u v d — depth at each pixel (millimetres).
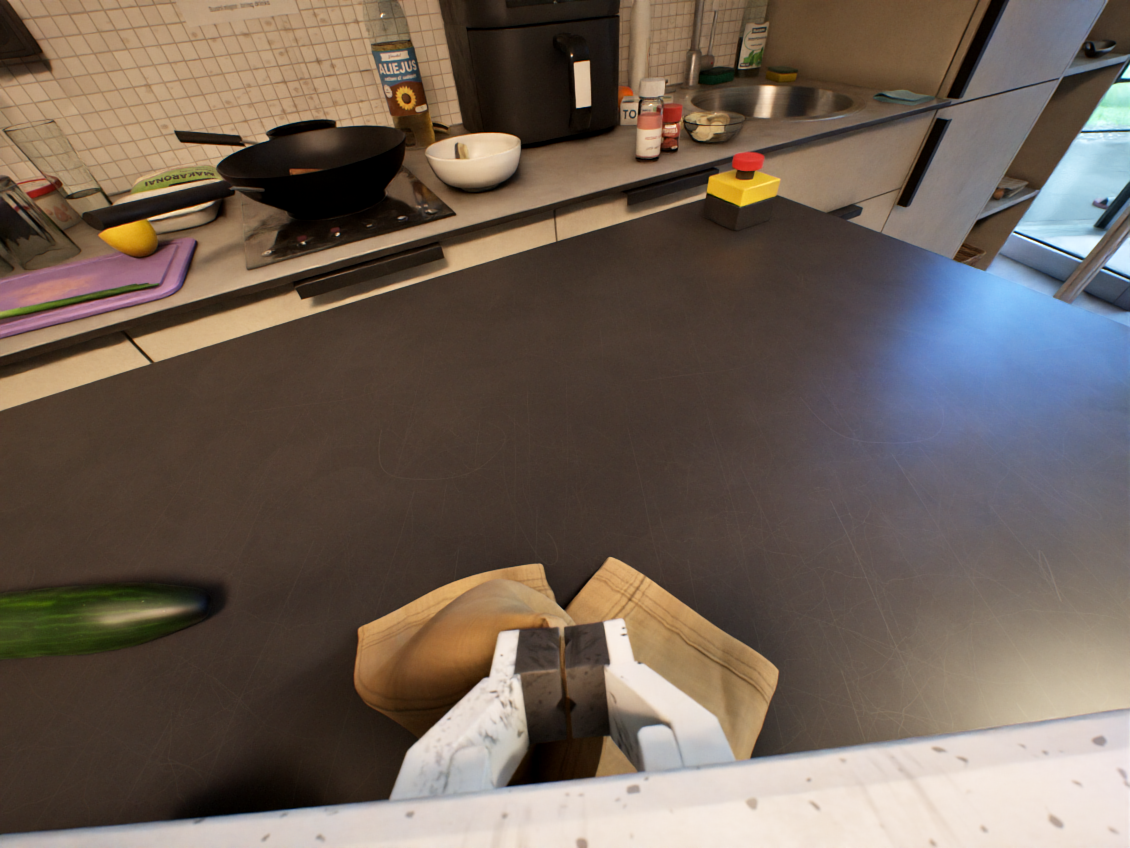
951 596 246
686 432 343
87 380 520
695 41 1123
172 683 237
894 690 216
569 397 379
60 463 358
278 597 268
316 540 294
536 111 803
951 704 211
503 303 493
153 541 301
